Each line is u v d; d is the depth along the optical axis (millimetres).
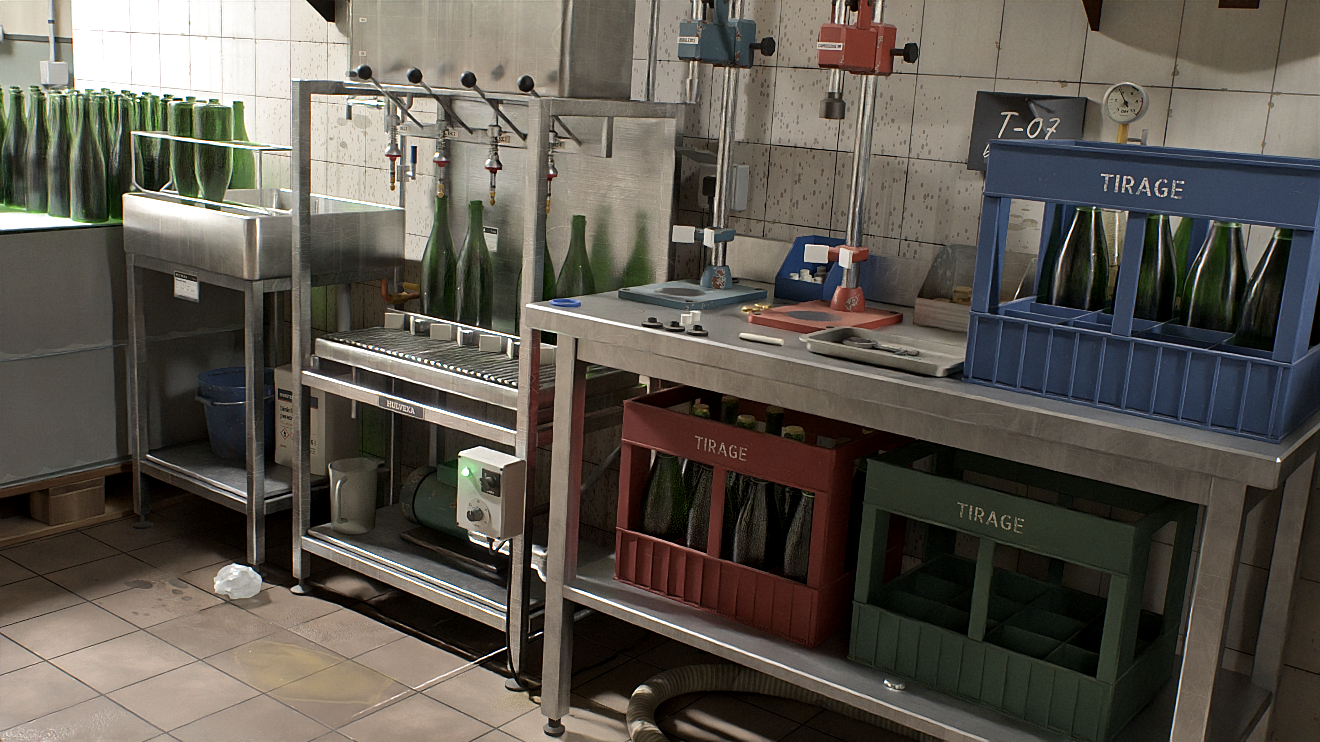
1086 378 1701
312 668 2571
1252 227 2071
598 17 2424
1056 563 2155
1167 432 1593
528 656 2684
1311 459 1964
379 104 2911
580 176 2806
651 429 2233
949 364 1807
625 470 2281
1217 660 1624
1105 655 1803
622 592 2276
